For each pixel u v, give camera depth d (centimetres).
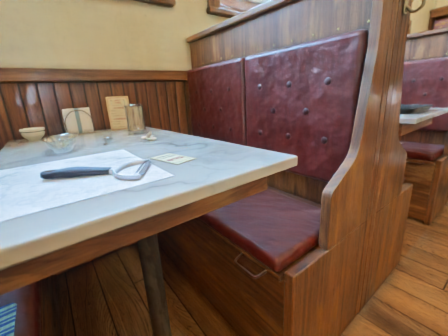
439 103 165.9
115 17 125.4
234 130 123.1
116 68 130.0
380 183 85.9
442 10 392.5
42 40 109.4
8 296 54.9
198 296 110.6
